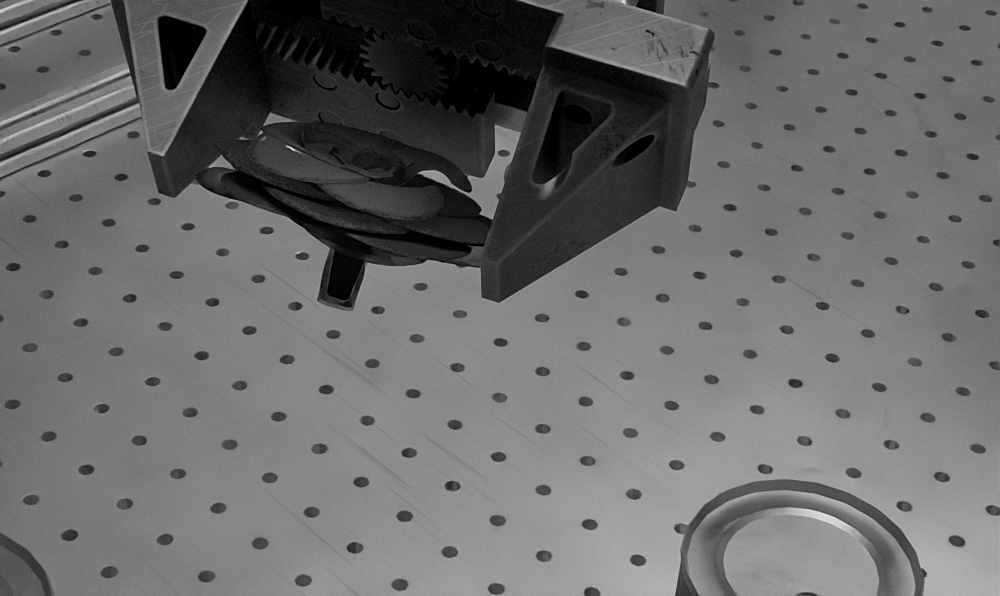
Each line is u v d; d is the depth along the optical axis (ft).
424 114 1.514
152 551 2.418
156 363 2.691
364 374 2.698
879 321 2.854
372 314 2.800
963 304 2.896
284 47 1.524
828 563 2.302
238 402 2.639
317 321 2.781
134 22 1.457
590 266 2.916
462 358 2.736
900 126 3.261
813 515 2.361
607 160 1.343
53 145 3.044
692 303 2.861
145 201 2.980
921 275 2.945
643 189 1.408
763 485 2.388
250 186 1.384
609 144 1.344
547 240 1.373
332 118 1.569
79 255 2.868
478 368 2.722
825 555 2.312
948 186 3.132
